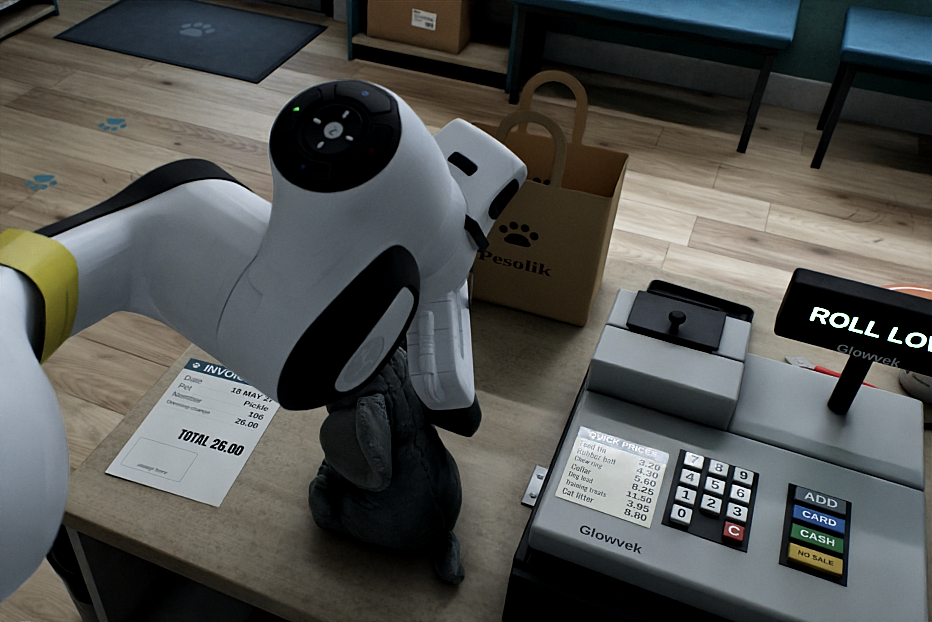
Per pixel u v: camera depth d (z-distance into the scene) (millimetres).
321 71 3597
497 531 991
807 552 809
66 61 3624
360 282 474
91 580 1123
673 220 2830
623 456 900
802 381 988
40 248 442
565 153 1102
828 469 892
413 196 472
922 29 2909
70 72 3549
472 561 961
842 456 906
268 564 953
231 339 486
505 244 1219
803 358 1206
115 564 1159
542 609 850
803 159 3135
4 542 314
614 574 824
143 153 3084
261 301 473
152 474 1042
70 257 452
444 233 540
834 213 2878
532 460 1070
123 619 1220
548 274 1223
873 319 862
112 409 2165
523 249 1213
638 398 954
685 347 965
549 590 828
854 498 865
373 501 916
